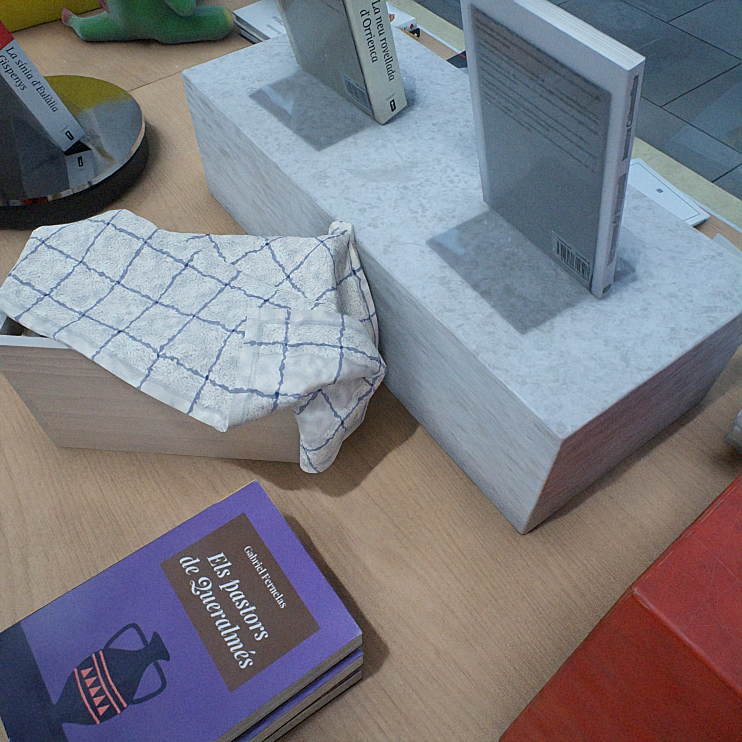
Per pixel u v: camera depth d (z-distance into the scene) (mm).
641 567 572
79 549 584
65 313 540
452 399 569
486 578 567
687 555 245
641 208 595
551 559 576
